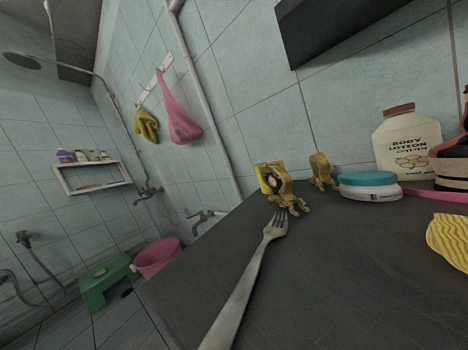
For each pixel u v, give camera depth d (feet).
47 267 2.673
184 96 1.695
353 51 0.777
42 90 3.152
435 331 0.179
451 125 0.672
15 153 2.669
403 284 0.240
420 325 0.187
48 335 2.210
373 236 0.365
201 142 1.795
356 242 0.357
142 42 1.820
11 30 2.982
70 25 2.284
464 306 0.197
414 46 0.659
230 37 1.143
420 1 0.614
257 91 1.160
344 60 0.808
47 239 2.744
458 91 0.632
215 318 0.250
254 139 1.328
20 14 3.054
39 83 3.139
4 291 2.290
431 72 0.656
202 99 1.450
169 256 2.627
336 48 0.811
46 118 3.092
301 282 0.282
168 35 1.522
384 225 0.398
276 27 0.943
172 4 1.282
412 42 0.659
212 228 0.614
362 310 0.217
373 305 0.220
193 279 0.350
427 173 0.625
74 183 3.217
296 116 1.052
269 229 0.498
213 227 0.622
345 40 0.780
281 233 0.456
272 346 0.198
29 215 2.641
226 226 0.605
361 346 0.180
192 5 1.243
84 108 3.674
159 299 0.313
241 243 0.458
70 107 3.455
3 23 2.916
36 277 2.554
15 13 3.022
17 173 2.638
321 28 0.662
